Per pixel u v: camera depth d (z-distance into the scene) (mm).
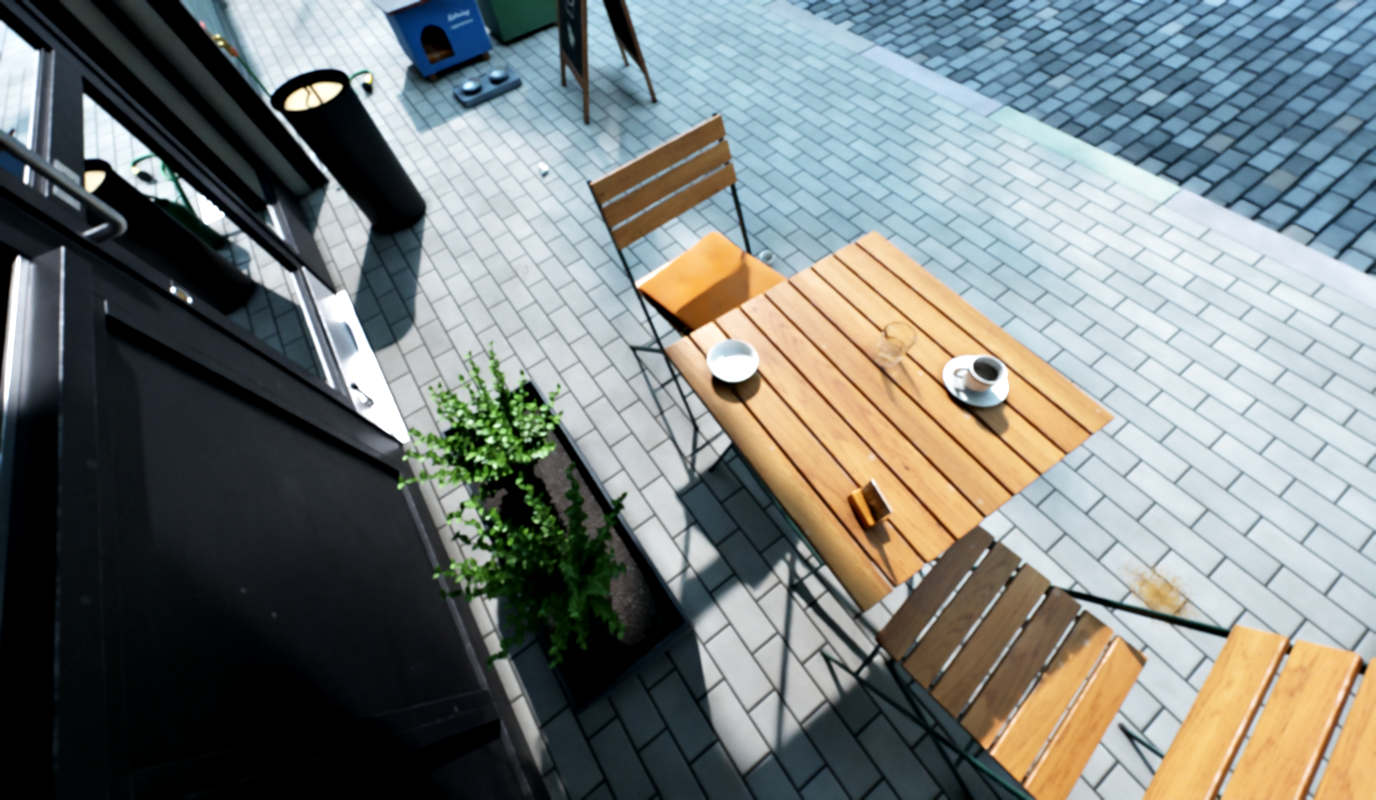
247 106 2185
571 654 1016
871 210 2104
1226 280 1767
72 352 631
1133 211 1974
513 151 2549
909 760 1154
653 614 1042
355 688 823
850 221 2081
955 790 1120
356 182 2045
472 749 1028
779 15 3053
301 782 614
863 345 919
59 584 462
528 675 1312
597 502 1180
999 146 2246
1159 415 1532
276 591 791
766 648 1297
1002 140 2266
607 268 2060
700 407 1684
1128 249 1877
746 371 897
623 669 995
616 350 1838
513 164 2491
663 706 1250
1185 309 1720
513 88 2867
